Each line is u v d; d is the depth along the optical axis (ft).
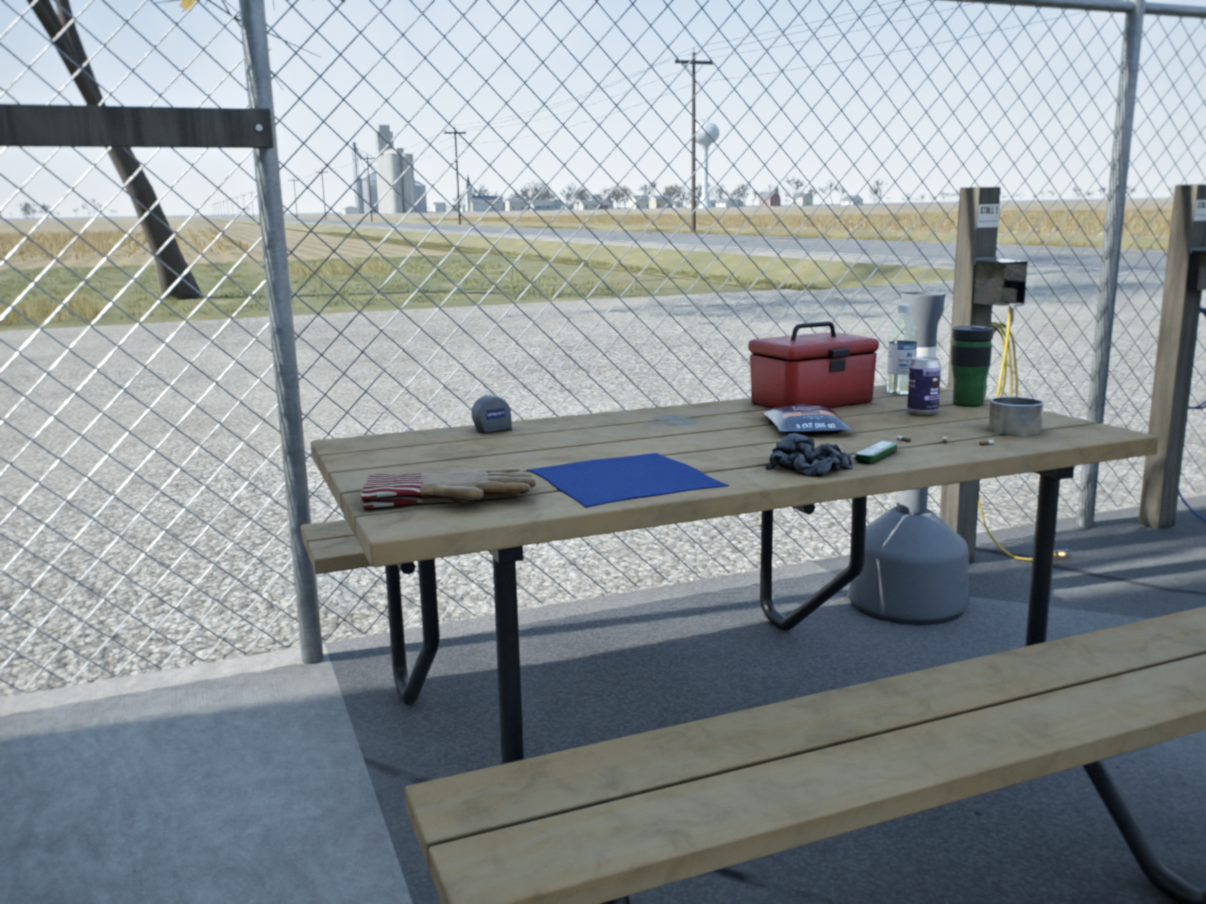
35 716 8.339
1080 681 5.371
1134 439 6.438
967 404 7.526
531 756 7.590
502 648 5.222
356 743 7.821
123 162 48.568
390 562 4.740
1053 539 6.543
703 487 5.488
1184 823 6.644
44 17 43.960
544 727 8.010
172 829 6.773
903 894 6.008
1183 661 5.569
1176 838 6.491
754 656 9.201
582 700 8.437
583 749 4.772
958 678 5.415
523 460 6.167
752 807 4.290
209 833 6.721
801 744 4.782
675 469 5.878
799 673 8.853
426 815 4.275
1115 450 6.387
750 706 8.286
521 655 9.307
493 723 8.086
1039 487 6.515
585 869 3.908
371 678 8.904
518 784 4.492
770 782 4.473
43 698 8.648
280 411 8.680
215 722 8.184
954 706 5.116
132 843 6.630
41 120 7.401
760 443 6.514
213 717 8.266
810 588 10.802
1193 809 6.794
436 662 9.195
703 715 8.153
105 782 7.349
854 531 8.441
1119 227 11.784
